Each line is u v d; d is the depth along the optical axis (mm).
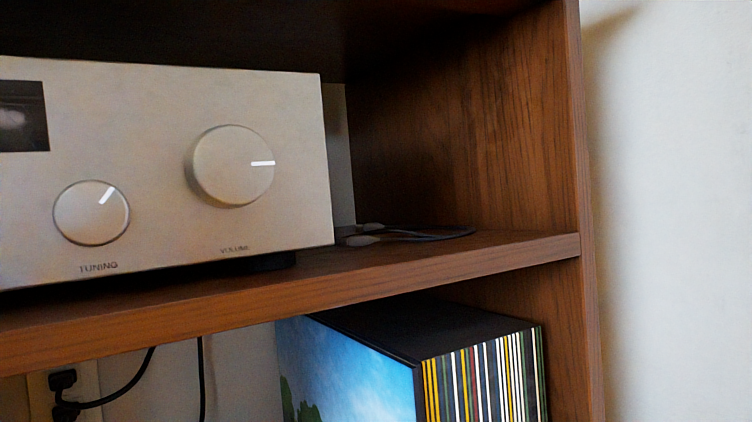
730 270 397
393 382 350
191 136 267
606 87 476
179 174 264
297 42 490
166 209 261
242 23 426
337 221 735
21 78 229
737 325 396
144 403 601
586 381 381
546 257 353
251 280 272
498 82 432
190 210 267
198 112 269
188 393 627
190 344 628
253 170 264
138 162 254
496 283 459
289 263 313
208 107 272
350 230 591
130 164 252
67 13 375
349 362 414
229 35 453
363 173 670
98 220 229
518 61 409
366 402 393
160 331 223
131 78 252
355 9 416
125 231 251
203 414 581
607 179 485
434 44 506
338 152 736
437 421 346
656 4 428
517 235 383
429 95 522
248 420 666
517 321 415
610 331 498
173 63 526
